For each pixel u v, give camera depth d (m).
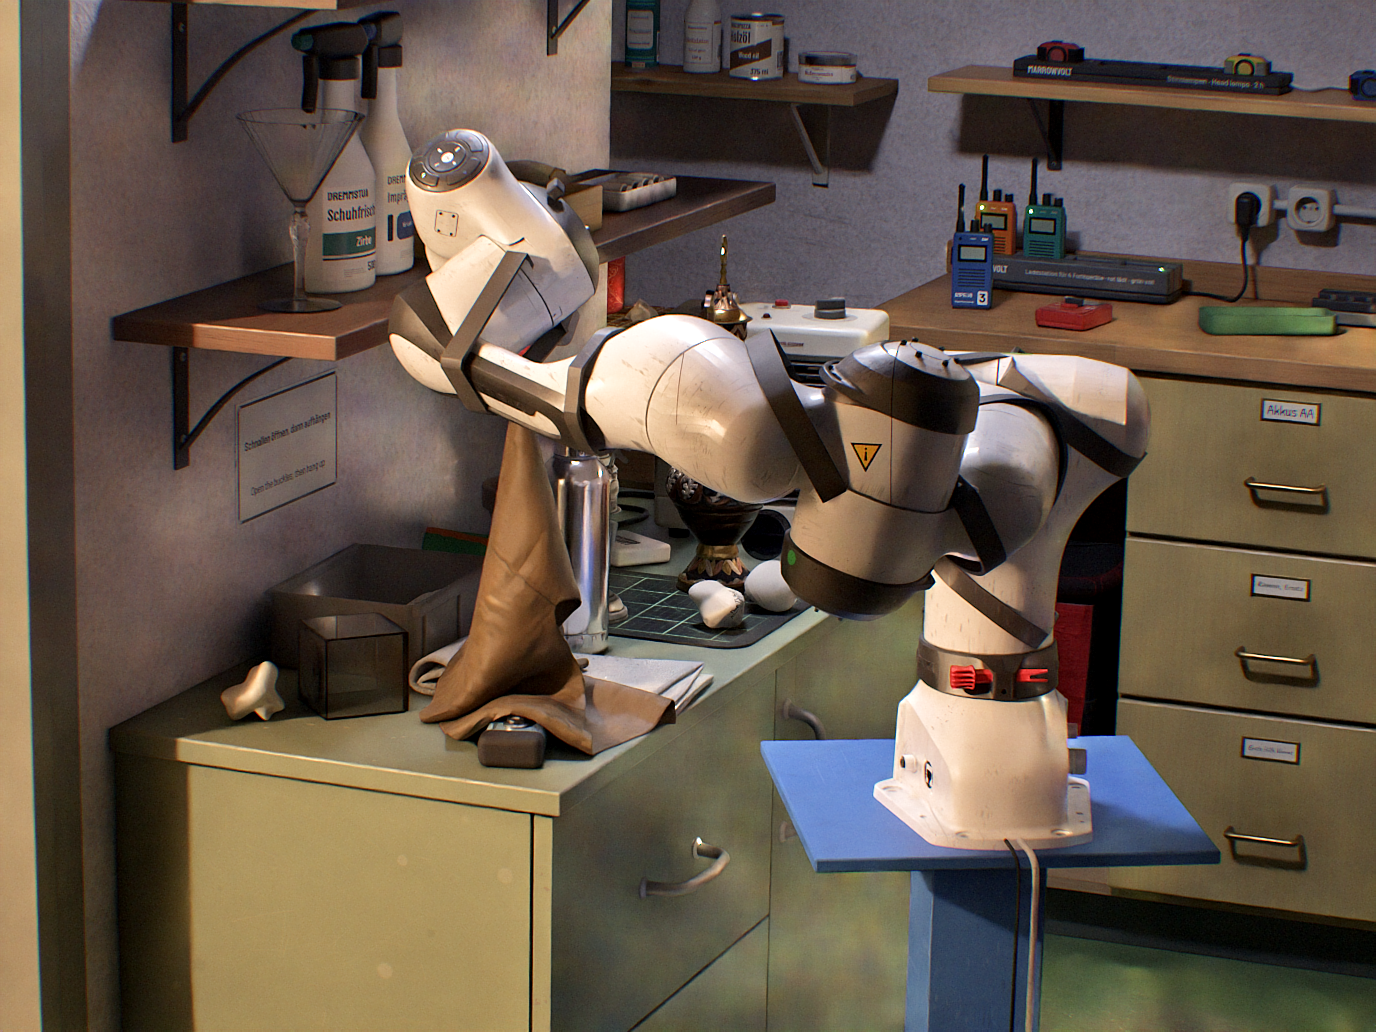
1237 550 5.171
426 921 3.261
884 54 5.695
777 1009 3.794
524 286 3.039
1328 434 5.086
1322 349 5.153
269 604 3.604
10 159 3.095
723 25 5.782
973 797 3.111
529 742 3.228
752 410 2.812
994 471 2.877
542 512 3.331
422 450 3.888
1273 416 5.109
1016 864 3.054
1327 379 5.055
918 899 3.271
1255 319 5.232
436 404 3.908
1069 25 5.576
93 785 3.322
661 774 3.421
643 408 2.877
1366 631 5.124
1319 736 5.181
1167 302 5.461
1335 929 5.304
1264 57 5.387
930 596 3.186
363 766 3.241
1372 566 5.102
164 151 3.321
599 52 4.207
